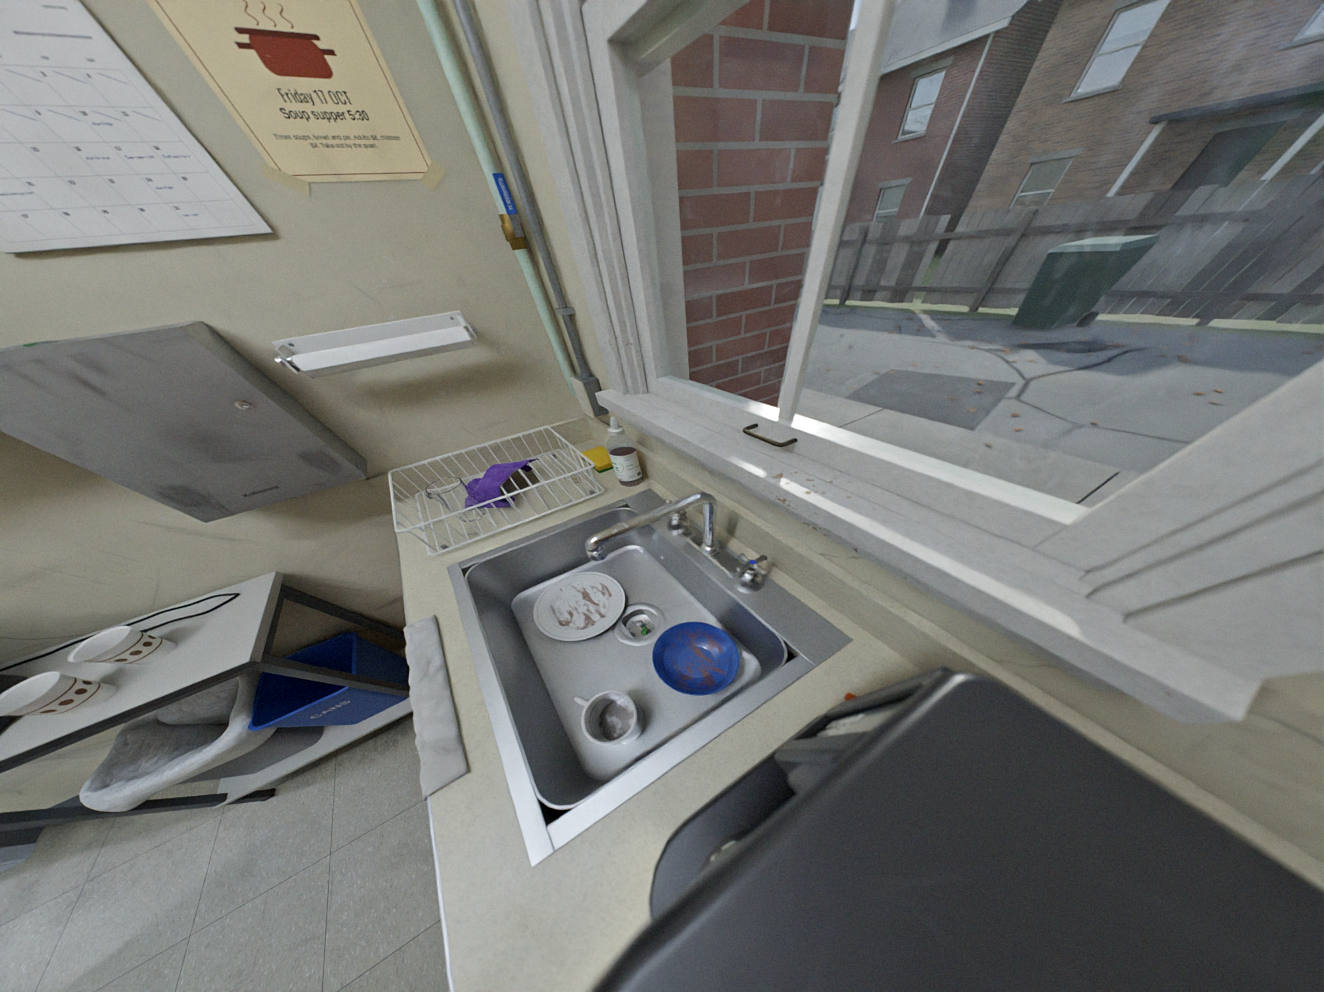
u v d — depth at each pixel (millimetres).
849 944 115
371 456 791
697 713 559
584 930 296
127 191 432
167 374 493
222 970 792
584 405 848
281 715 927
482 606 612
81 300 472
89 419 485
